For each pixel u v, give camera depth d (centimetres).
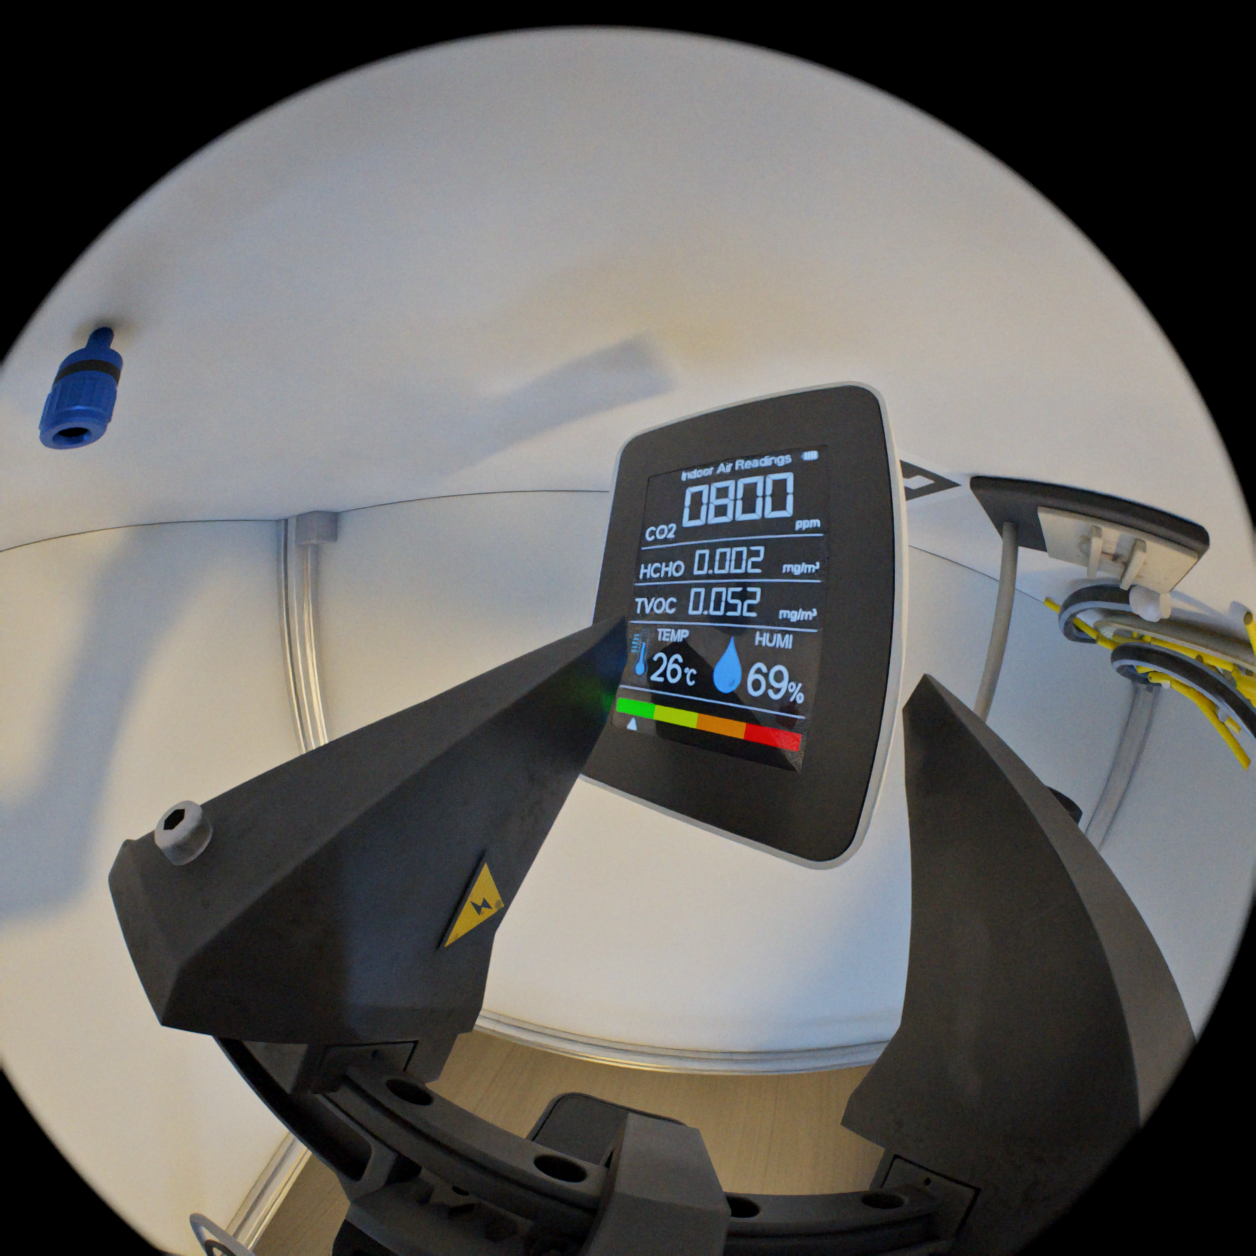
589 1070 105.3
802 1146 65.6
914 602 27.9
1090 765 25.0
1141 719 17.2
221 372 5.3
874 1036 49.6
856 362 6.4
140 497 11.3
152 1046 12.4
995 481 8.4
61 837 10.2
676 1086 98.4
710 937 45.2
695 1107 89.3
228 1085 20.4
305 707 41.1
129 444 5.6
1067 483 5.2
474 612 37.0
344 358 7.6
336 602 39.8
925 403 6.7
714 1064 53.8
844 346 5.9
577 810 42.1
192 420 7.1
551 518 32.6
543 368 10.3
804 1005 47.9
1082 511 5.1
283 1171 18.1
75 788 12.6
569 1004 56.9
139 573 17.9
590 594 34.3
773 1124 77.4
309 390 8.9
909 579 27.4
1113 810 21.6
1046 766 27.8
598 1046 59.2
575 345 8.7
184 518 20.3
